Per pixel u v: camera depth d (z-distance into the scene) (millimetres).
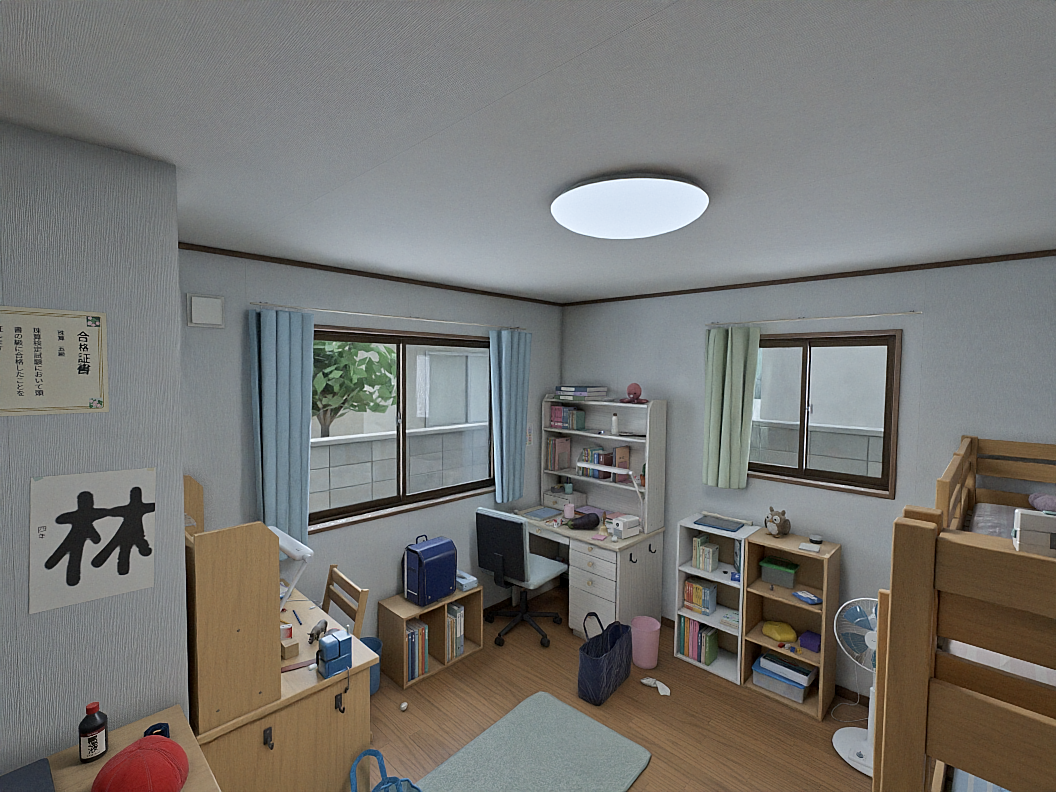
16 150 1148
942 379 2461
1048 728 765
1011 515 2014
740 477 3039
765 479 3048
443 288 3264
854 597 2748
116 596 1313
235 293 2395
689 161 1305
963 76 919
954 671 933
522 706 2677
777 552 2996
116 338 1291
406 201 1644
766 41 827
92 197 1246
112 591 1306
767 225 1870
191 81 963
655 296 3537
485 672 2991
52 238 1197
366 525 2946
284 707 1664
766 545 2771
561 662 3102
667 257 2417
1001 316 2308
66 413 1227
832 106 1028
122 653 1327
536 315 3936
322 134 1176
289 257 2511
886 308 2611
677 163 1319
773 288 2997
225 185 1517
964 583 829
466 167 1361
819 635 2791
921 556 857
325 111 1070
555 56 873
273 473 2407
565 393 3804
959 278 2407
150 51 872
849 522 2755
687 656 3152
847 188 1485
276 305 2436
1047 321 2205
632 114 1069
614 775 2232
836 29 797
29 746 1205
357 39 834
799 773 2265
